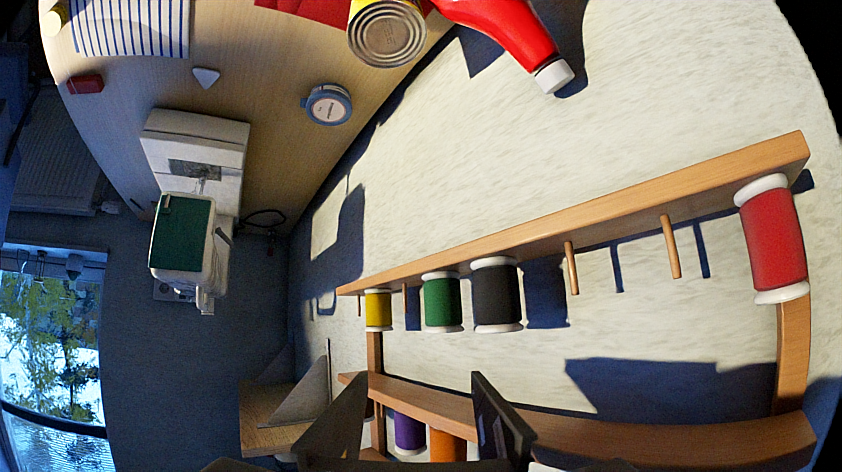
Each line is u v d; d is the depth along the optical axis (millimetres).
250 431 409
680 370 94
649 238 118
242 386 732
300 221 912
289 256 1044
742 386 59
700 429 65
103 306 599
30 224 395
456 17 162
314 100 338
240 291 922
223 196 511
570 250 128
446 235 274
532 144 191
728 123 66
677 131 97
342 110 367
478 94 242
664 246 110
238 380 807
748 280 65
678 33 75
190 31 198
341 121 390
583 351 149
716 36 50
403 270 226
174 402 694
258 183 606
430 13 236
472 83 249
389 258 367
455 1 150
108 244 638
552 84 150
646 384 110
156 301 730
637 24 100
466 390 231
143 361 660
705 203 69
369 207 434
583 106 151
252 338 915
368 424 385
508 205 211
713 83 67
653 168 114
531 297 188
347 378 313
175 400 698
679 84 88
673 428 79
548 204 179
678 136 97
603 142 141
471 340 234
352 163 523
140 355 657
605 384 132
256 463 804
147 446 584
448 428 165
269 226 892
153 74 235
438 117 296
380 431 336
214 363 814
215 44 231
